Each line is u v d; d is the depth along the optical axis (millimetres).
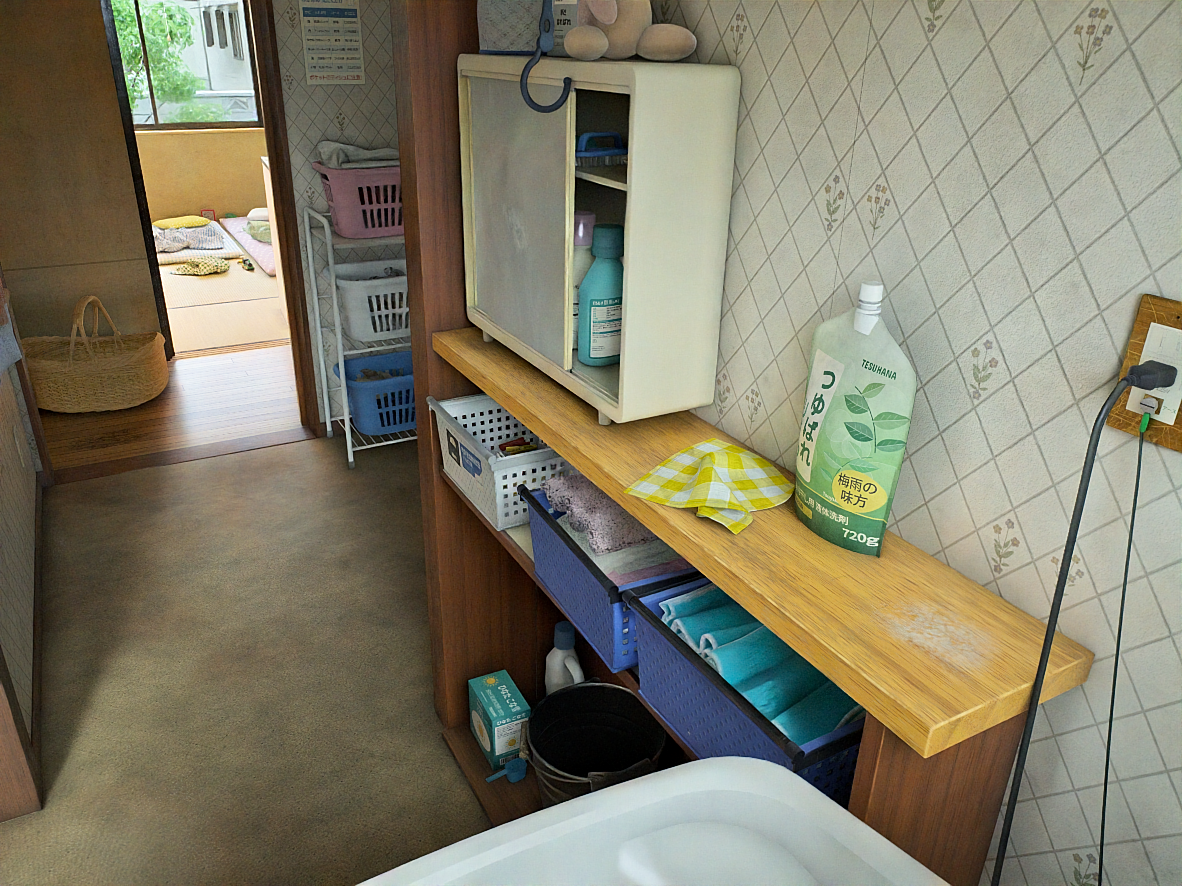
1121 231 758
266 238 6750
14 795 1870
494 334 1612
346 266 3429
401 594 2671
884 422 940
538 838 730
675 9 1235
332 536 2971
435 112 1573
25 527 2651
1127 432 779
